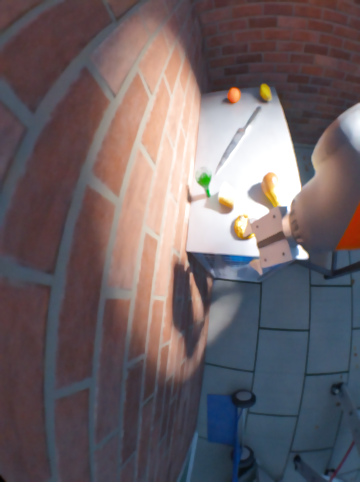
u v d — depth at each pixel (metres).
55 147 0.119
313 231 0.183
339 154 0.125
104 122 0.182
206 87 0.906
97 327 0.184
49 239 0.122
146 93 0.269
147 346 0.311
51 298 0.124
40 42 0.073
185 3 0.448
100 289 0.192
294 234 0.220
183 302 0.541
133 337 0.261
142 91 0.255
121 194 0.231
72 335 0.144
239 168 0.549
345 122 0.111
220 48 0.837
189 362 0.668
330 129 0.133
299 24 0.513
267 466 0.680
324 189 0.156
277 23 0.573
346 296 0.849
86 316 0.166
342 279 0.898
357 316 0.762
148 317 0.314
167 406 0.415
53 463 0.077
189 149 0.556
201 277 0.836
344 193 0.125
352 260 0.888
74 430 0.118
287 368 0.905
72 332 0.144
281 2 0.456
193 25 0.590
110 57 0.165
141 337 0.286
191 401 0.757
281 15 0.521
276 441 0.739
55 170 0.123
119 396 0.210
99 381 0.174
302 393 0.796
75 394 0.134
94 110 0.160
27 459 0.052
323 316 0.898
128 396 0.232
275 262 0.285
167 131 0.376
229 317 1.182
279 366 0.933
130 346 0.251
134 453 0.230
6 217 0.080
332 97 0.794
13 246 0.087
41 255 0.113
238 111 0.629
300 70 0.765
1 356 0.065
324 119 0.990
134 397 0.249
